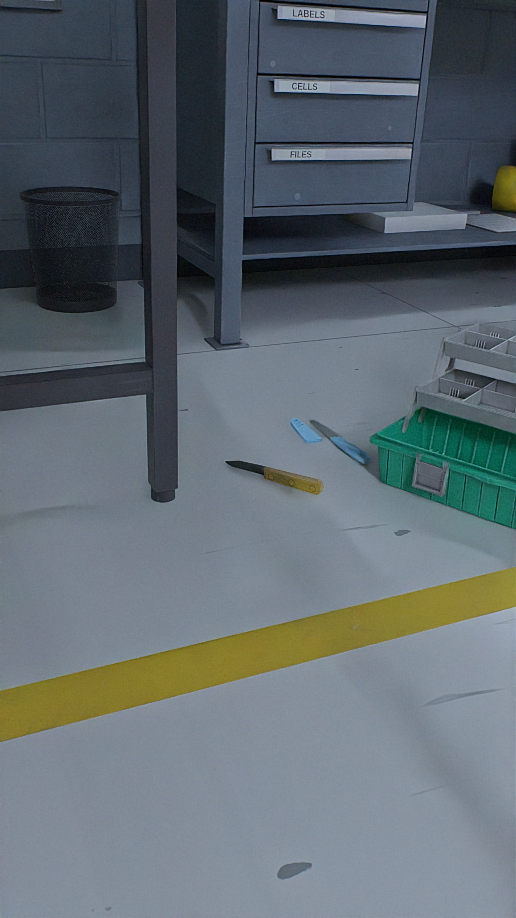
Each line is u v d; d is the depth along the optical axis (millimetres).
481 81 2707
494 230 2361
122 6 2192
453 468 1243
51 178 2300
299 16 1687
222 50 1703
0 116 2185
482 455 1400
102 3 2170
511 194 2624
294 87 1743
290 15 1679
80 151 2301
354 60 1807
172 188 1077
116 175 2371
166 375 1184
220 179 1813
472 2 2581
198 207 2502
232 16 1663
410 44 1843
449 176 2807
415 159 1967
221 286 1900
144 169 1072
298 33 1734
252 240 2117
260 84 1747
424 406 1363
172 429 1225
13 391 1104
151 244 1096
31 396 1117
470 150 2801
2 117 2188
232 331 1956
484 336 1431
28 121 2217
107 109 2284
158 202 1077
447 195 2835
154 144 1044
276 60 1739
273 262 2677
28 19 2118
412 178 1984
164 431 1221
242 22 1675
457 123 2736
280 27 1714
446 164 2783
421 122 1933
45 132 2248
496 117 2785
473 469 1230
